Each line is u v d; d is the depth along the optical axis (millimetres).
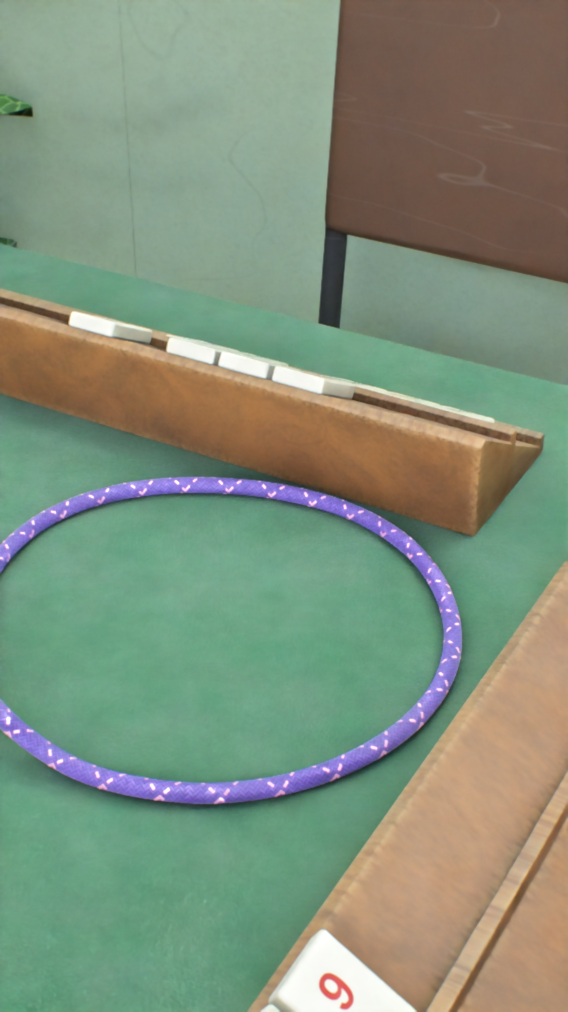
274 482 763
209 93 1613
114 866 549
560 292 1522
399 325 1638
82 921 528
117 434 802
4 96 1605
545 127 1245
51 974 509
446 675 625
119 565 704
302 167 1600
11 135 1779
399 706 621
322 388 731
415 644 655
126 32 1627
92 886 541
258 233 1671
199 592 686
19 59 1717
